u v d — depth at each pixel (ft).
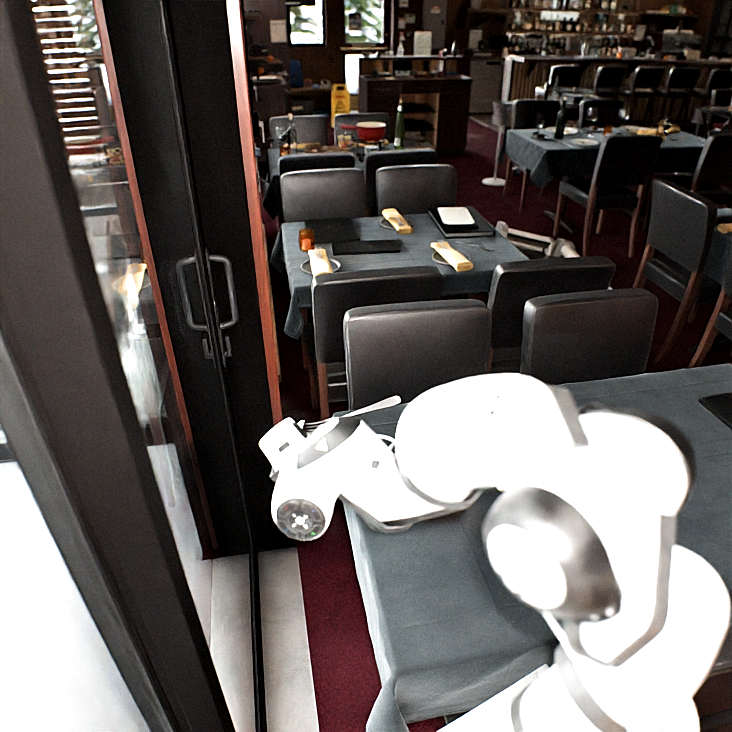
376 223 9.360
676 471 1.524
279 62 23.748
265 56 22.299
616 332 5.942
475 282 7.765
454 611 3.494
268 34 23.962
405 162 11.244
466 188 19.567
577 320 5.796
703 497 4.274
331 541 6.982
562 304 5.718
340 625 6.034
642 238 15.706
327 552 6.842
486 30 31.356
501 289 6.613
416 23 30.498
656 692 1.454
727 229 8.992
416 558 3.831
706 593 1.391
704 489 4.344
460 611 3.494
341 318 6.512
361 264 7.950
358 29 30.680
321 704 5.330
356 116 14.678
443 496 2.032
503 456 1.602
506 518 1.395
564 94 19.143
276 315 11.843
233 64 4.106
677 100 27.793
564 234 15.886
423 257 8.165
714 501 4.237
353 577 6.546
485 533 1.486
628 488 1.405
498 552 1.420
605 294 5.853
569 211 17.594
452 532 4.018
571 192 14.484
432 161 11.376
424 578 3.698
